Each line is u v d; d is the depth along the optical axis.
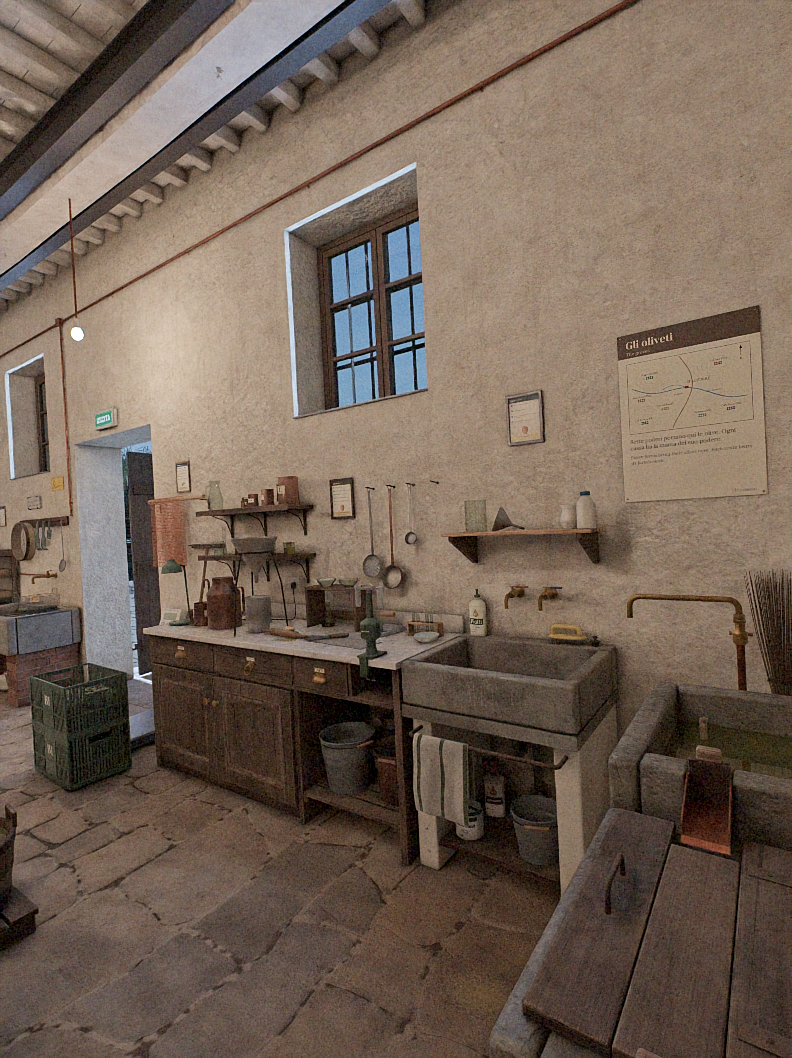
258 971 1.772
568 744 1.837
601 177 2.276
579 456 2.371
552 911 1.970
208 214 3.797
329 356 3.586
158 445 4.267
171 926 2.001
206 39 2.513
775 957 0.704
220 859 2.386
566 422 2.399
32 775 3.336
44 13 2.630
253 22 2.431
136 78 2.722
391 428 2.952
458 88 2.643
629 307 2.232
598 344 2.308
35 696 3.343
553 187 2.394
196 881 2.244
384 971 1.748
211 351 3.836
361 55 2.975
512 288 2.522
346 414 3.133
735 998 0.649
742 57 1.978
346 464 3.147
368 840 2.471
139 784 3.140
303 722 2.645
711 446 2.075
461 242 2.665
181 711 3.156
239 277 3.633
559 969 0.703
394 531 2.966
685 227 2.104
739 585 2.044
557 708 1.854
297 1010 1.627
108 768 3.248
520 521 2.540
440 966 1.754
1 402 6.033
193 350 3.958
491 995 1.635
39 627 4.813
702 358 2.081
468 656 2.625
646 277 2.191
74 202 3.643
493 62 2.533
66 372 5.112
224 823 2.676
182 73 2.674
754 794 0.982
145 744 3.736
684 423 2.125
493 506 2.618
